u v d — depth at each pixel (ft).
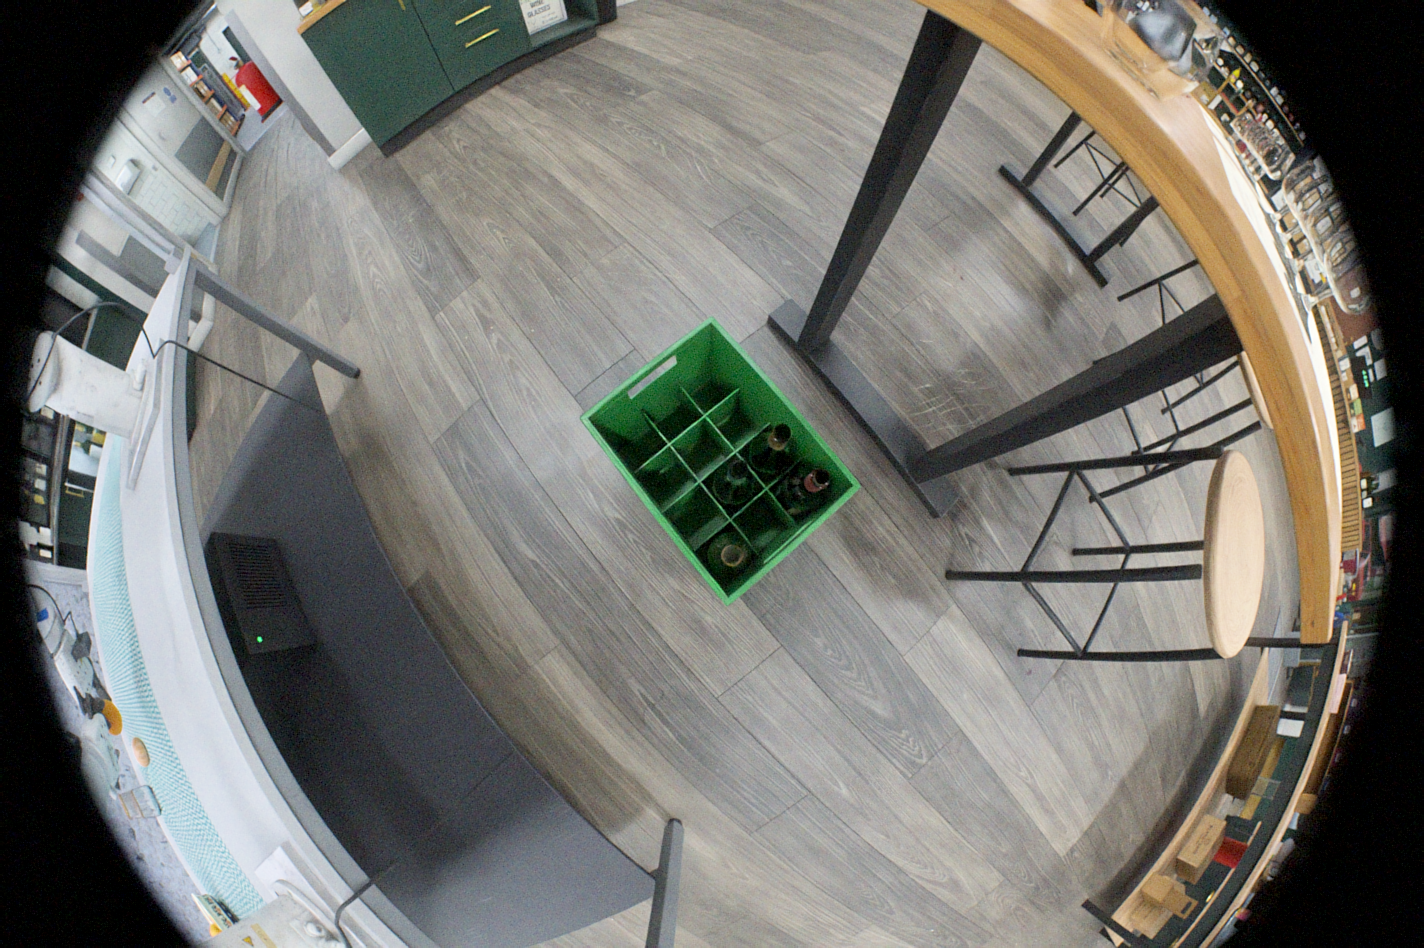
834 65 4.169
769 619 3.014
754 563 2.665
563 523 3.126
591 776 2.797
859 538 3.107
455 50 3.115
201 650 0.604
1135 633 2.897
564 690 2.918
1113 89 0.250
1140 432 3.270
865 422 3.136
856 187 3.679
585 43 4.322
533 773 2.118
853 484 2.278
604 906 1.932
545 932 1.851
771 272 3.474
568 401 3.280
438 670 2.216
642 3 4.645
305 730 2.068
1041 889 2.358
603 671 2.947
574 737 2.854
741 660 2.965
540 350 3.356
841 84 4.063
